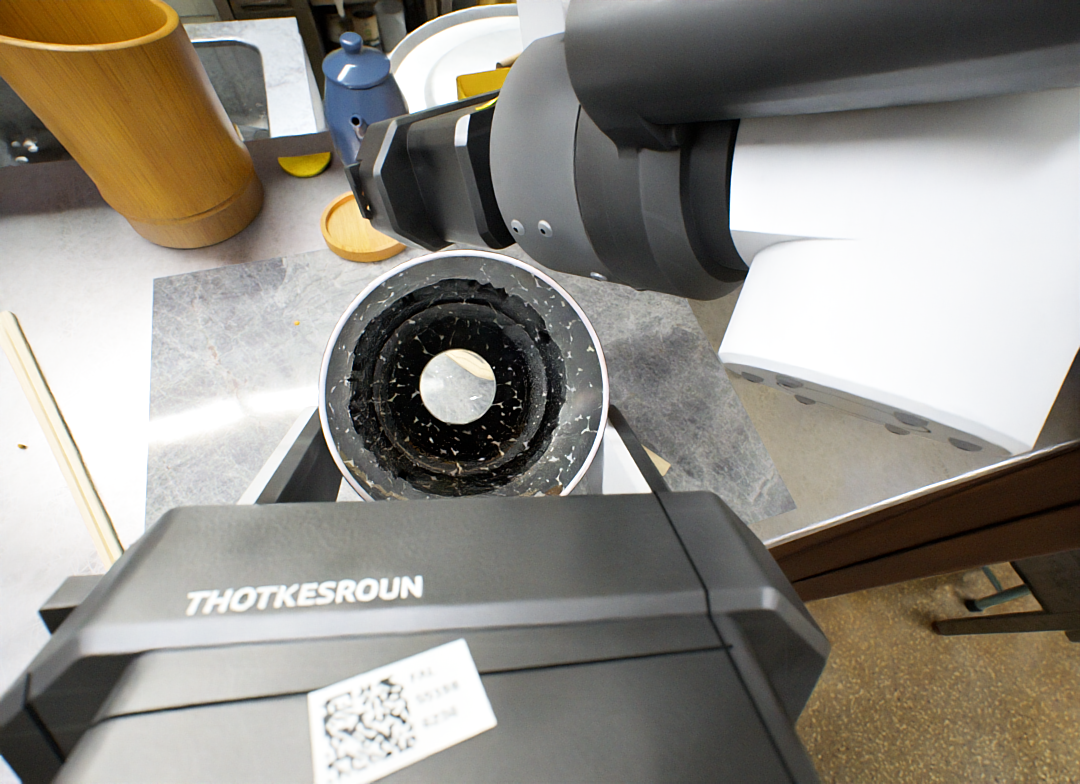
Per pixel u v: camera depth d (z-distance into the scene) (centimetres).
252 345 34.3
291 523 8.0
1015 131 8.9
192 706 5.8
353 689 6.0
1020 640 121.6
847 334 9.7
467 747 5.6
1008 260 8.9
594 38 10.9
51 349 33.2
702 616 7.3
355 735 5.6
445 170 19.9
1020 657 119.9
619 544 8.1
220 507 8.2
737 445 33.4
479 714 5.9
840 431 34.6
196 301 35.6
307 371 33.6
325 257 38.2
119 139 30.1
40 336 33.6
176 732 5.6
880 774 107.1
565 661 6.5
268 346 34.3
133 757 5.3
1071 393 37.5
